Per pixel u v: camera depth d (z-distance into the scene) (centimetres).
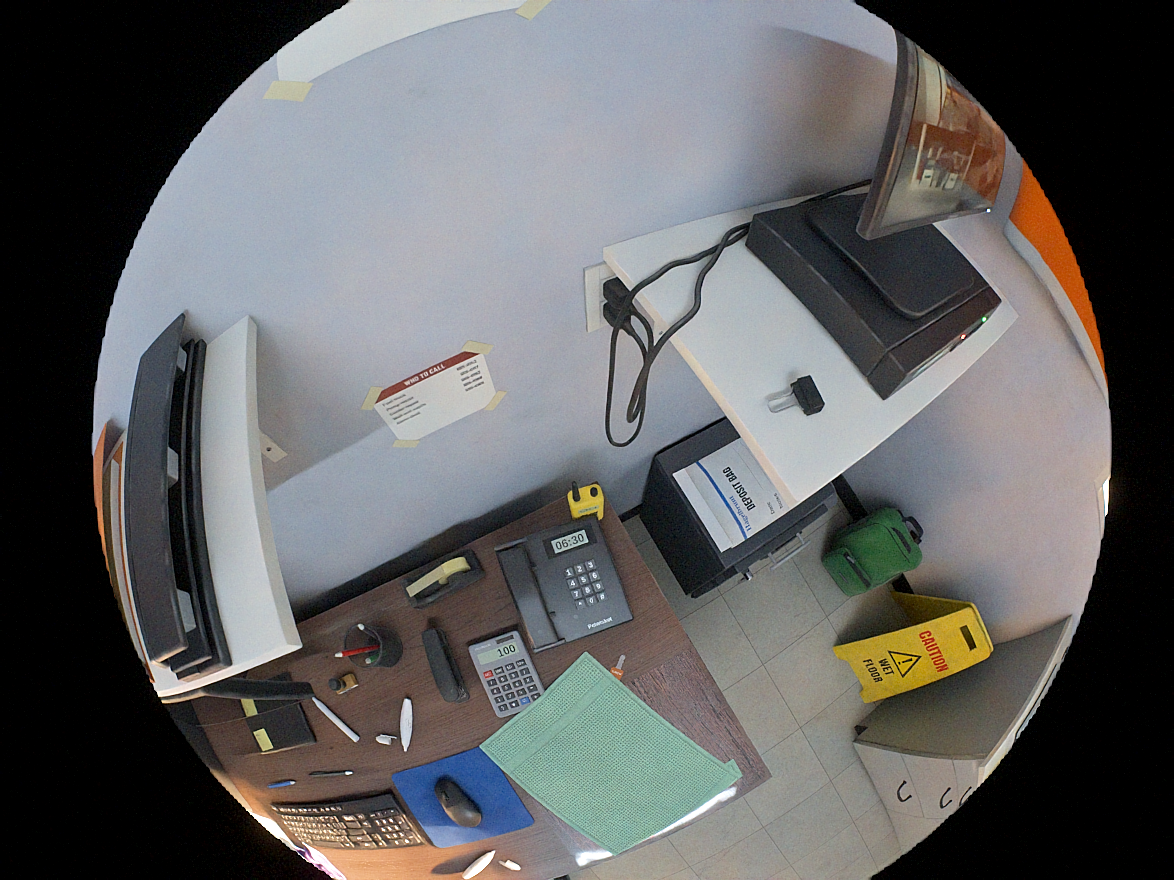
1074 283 35.3
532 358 59.4
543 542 77.2
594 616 75.8
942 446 104.9
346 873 45.1
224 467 23.6
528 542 77.0
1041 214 36.5
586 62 27.0
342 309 36.7
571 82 28.4
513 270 44.8
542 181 36.7
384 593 79.2
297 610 86.7
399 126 25.1
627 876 102.2
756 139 42.1
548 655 75.2
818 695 132.0
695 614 147.2
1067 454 58.8
